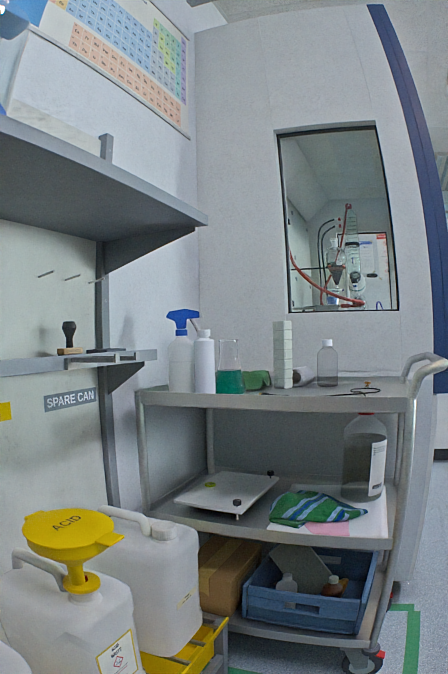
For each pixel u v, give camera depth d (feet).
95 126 3.020
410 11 4.705
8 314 2.313
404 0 4.419
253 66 4.365
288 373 3.798
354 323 4.139
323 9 3.852
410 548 3.916
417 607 3.718
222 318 4.749
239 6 5.446
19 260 2.374
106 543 1.603
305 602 2.991
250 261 4.574
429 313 3.793
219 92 4.587
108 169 1.765
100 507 2.776
